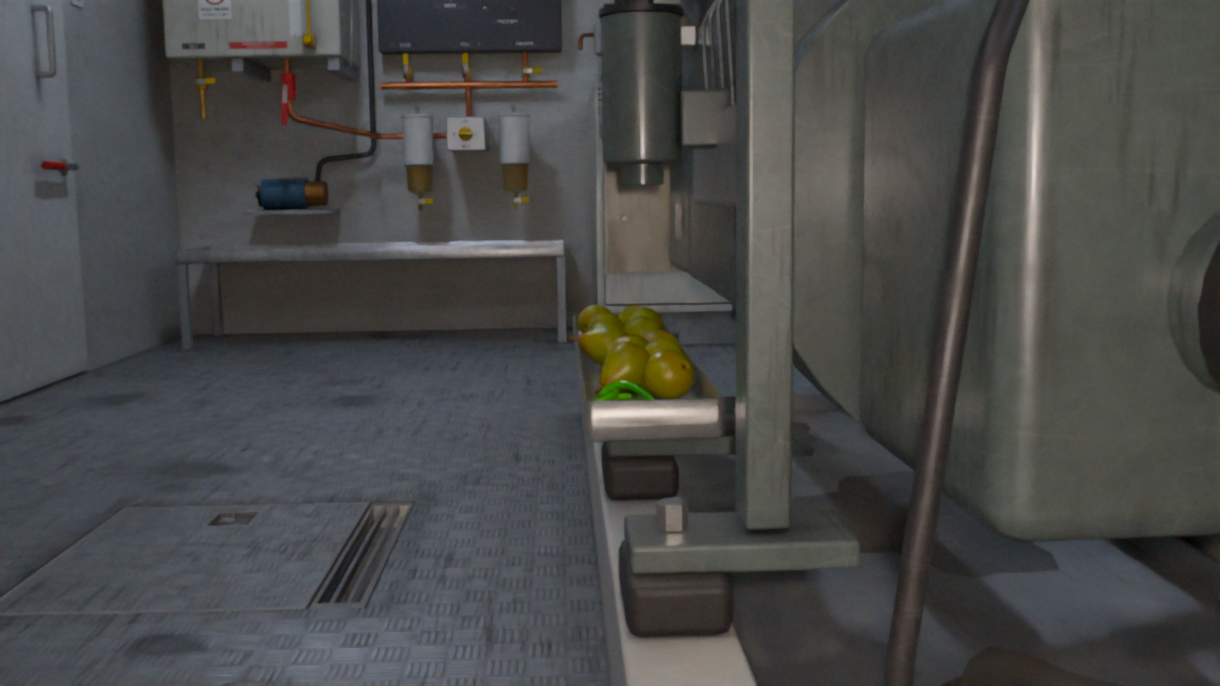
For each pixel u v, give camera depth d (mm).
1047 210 751
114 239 3597
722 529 971
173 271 4150
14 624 1358
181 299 3844
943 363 711
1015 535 792
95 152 3457
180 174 4195
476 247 3860
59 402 2871
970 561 1523
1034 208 753
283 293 4273
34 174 3002
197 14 3737
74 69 3310
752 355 927
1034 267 758
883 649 1237
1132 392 770
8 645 1294
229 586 1490
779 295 921
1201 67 741
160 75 4041
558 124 4232
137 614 1390
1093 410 770
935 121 889
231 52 3758
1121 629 1279
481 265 4292
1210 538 1434
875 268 1068
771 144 904
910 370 967
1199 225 756
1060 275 756
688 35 1905
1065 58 736
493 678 1196
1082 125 743
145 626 1350
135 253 3776
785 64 896
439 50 4089
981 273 798
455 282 4296
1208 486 782
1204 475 780
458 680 1192
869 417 1100
